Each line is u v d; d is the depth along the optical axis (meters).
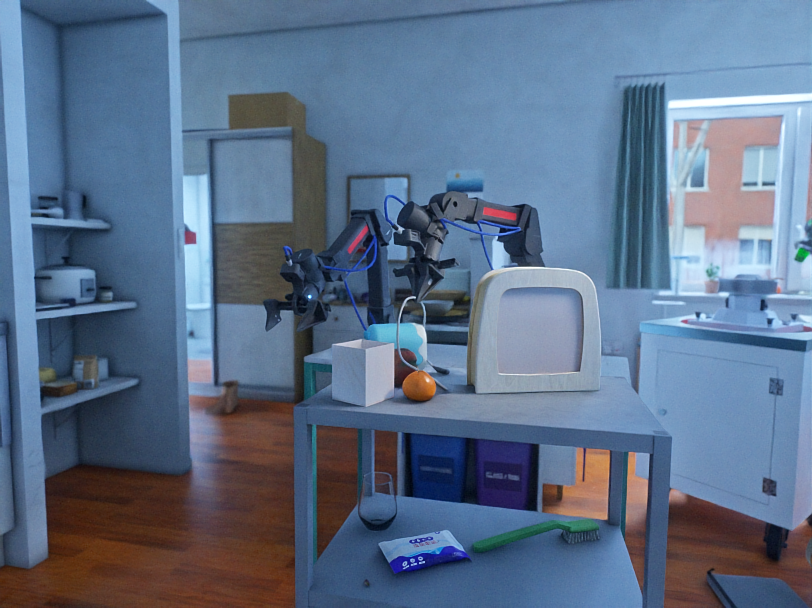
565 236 4.060
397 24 4.226
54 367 2.677
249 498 2.446
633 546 2.063
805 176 3.822
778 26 3.629
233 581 1.820
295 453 0.898
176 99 2.583
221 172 4.063
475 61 4.110
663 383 2.237
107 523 2.207
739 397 2.004
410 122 4.265
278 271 4.018
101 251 2.698
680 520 2.273
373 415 0.862
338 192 4.452
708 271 3.922
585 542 1.079
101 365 2.638
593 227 4.008
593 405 0.914
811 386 1.905
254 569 1.891
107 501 2.404
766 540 1.996
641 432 0.773
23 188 1.820
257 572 1.873
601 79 3.913
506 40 4.045
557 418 0.838
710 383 2.085
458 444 2.173
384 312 1.571
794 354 1.856
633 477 2.718
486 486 2.171
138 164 2.607
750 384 1.971
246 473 2.727
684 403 2.170
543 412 0.870
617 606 0.880
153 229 2.617
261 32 4.497
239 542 2.069
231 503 2.395
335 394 0.934
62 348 2.720
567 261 4.071
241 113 4.058
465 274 2.885
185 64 4.685
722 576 1.818
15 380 1.828
